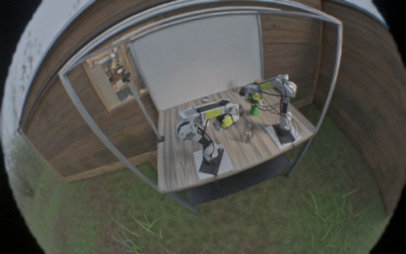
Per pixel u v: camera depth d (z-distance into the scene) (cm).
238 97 139.7
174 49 111.3
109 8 64.8
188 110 63.0
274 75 167.1
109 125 149.3
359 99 106.1
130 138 173.2
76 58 22.1
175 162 96.9
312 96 219.1
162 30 95.8
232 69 139.2
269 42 132.8
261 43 121.7
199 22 98.7
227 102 66.5
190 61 123.3
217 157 88.2
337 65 46.8
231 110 68.5
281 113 77.5
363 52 63.0
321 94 201.4
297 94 203.7
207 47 117.5
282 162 143.7
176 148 106.6
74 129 129.9
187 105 147.5
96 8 56.8
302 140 86.9
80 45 70.0
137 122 160.1
